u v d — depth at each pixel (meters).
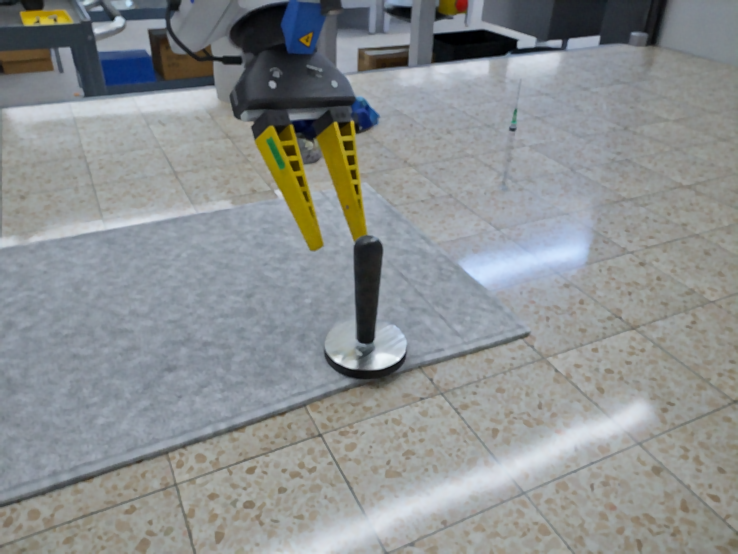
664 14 1.446
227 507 0.372
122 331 0.505
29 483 0.379
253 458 0.403
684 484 0.395
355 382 0.461
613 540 0.360
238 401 0.441
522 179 0.796
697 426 0.438
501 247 0.646
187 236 0.641
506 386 0.467
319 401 0.449
